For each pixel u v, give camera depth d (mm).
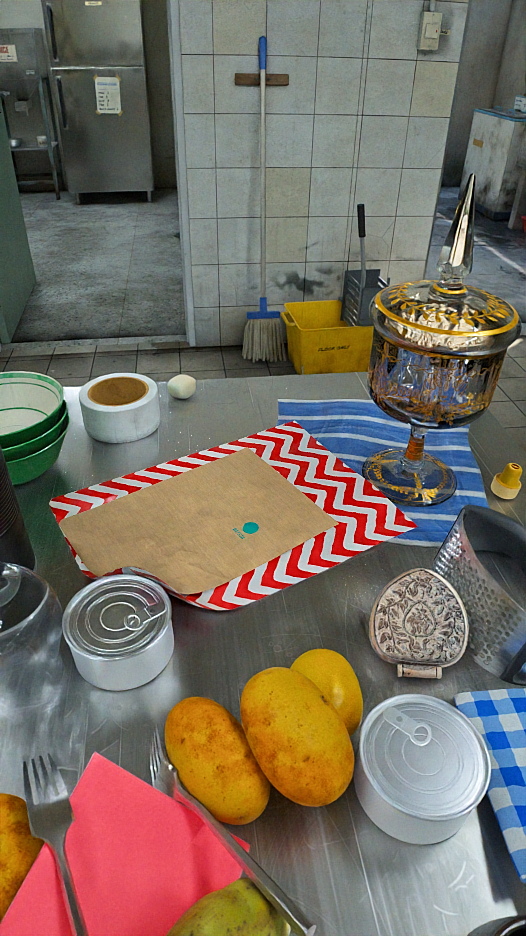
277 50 2132
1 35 4474
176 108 2212
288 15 2068
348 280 2487
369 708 452
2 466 482
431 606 480
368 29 2126
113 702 452
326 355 2425
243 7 2035
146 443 735
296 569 566
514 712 434
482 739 385
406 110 2316
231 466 695
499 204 4861
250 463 699
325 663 425
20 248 3174
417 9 2104
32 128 5273
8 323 2814
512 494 650
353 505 642
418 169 2463
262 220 2401
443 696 461
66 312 3151
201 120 2243
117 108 4656
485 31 5272
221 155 2330
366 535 602
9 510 498
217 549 585
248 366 2674
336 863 364
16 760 412
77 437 743
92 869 317
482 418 799
